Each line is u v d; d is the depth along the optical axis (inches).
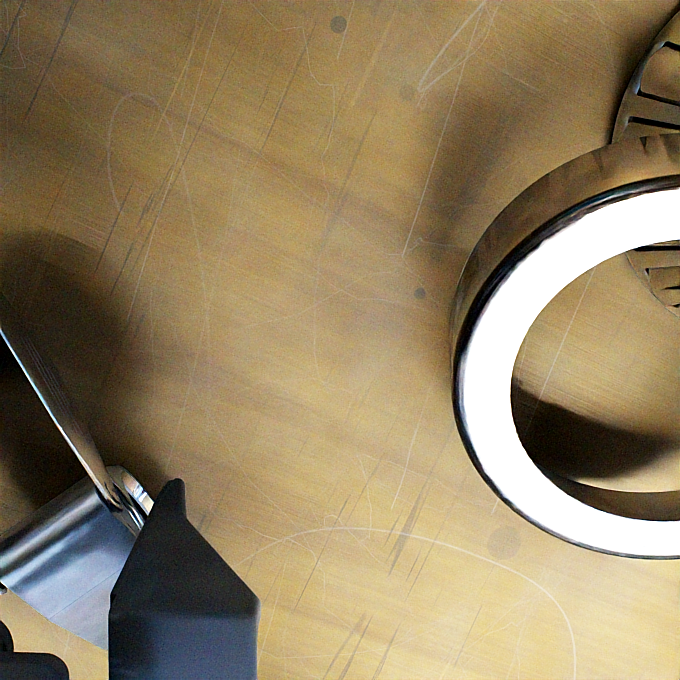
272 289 10.70
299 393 11.00
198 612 6.69
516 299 9.72
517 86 10.78
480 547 11.83
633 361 11.73
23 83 9.79
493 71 10.70
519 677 12.30
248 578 11.32
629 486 12.06
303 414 11.05
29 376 8.87
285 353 10.87
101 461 9.27
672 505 11.24
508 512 11.81
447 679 12.10
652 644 12.59
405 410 11.29
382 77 10.47
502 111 10.81
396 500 11.49
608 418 11.82
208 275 10.53
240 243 10.53
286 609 11.49
